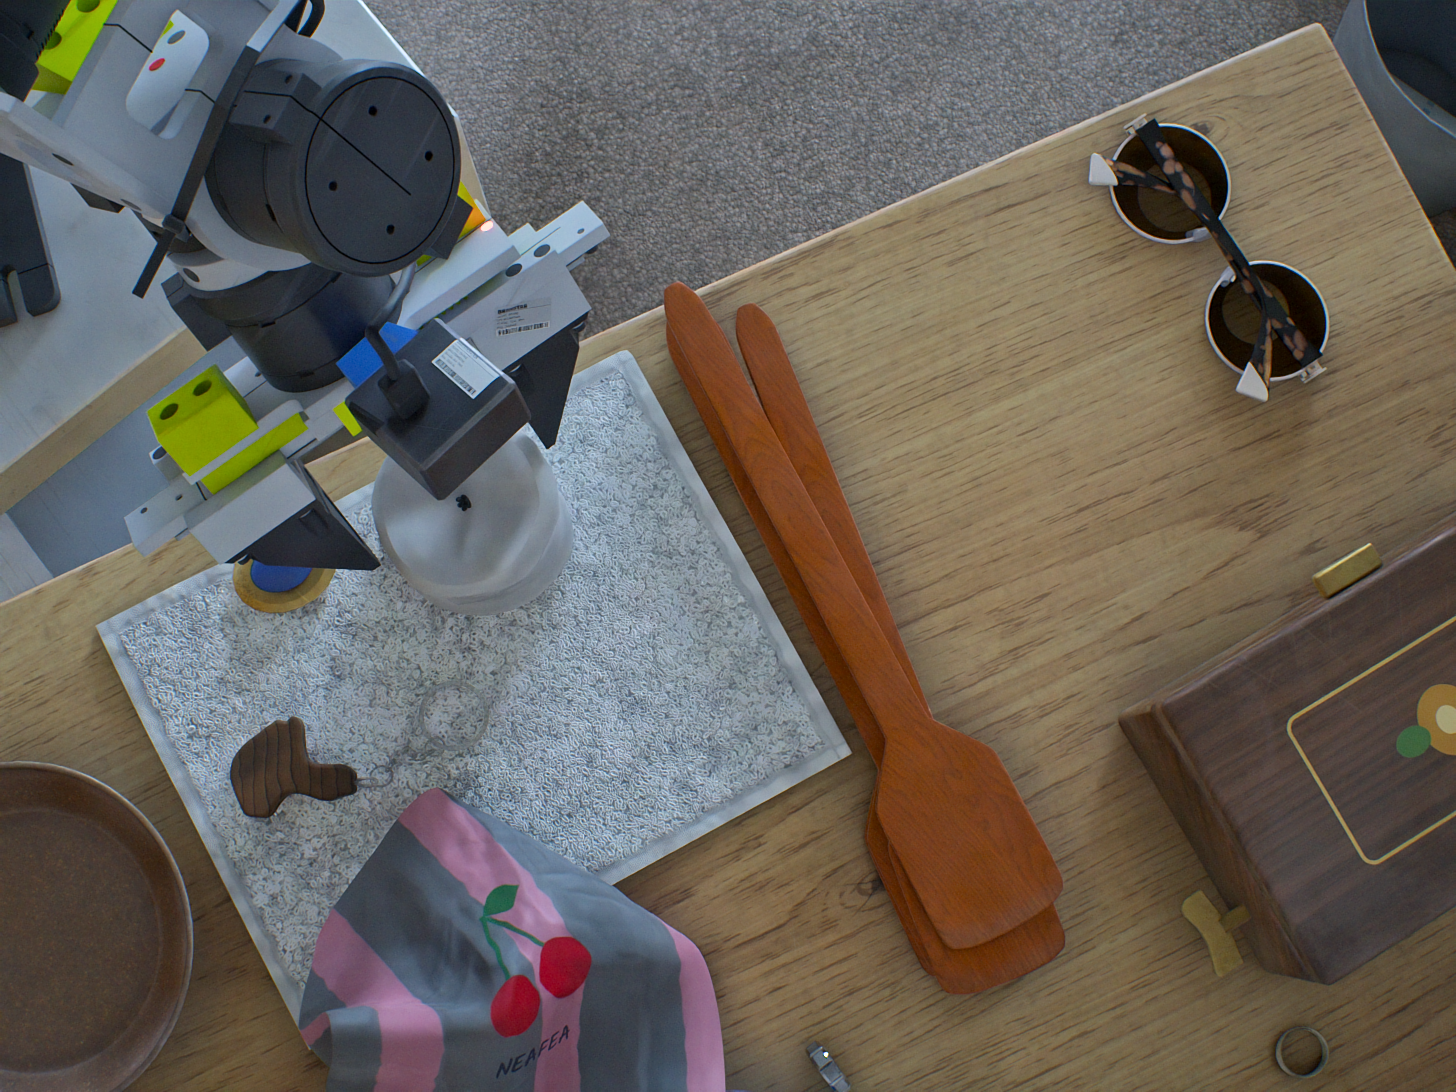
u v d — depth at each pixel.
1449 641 0.716
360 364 0.628
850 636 0.772
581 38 1.746
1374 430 0.810
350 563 0.727
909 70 1.742
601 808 0.780
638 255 1.713
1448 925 0.777
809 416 0.793
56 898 0.773
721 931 0.776
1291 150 0.830
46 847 0.777
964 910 0.756
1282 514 0.804
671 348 0.803
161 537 0.673
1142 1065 0.768
